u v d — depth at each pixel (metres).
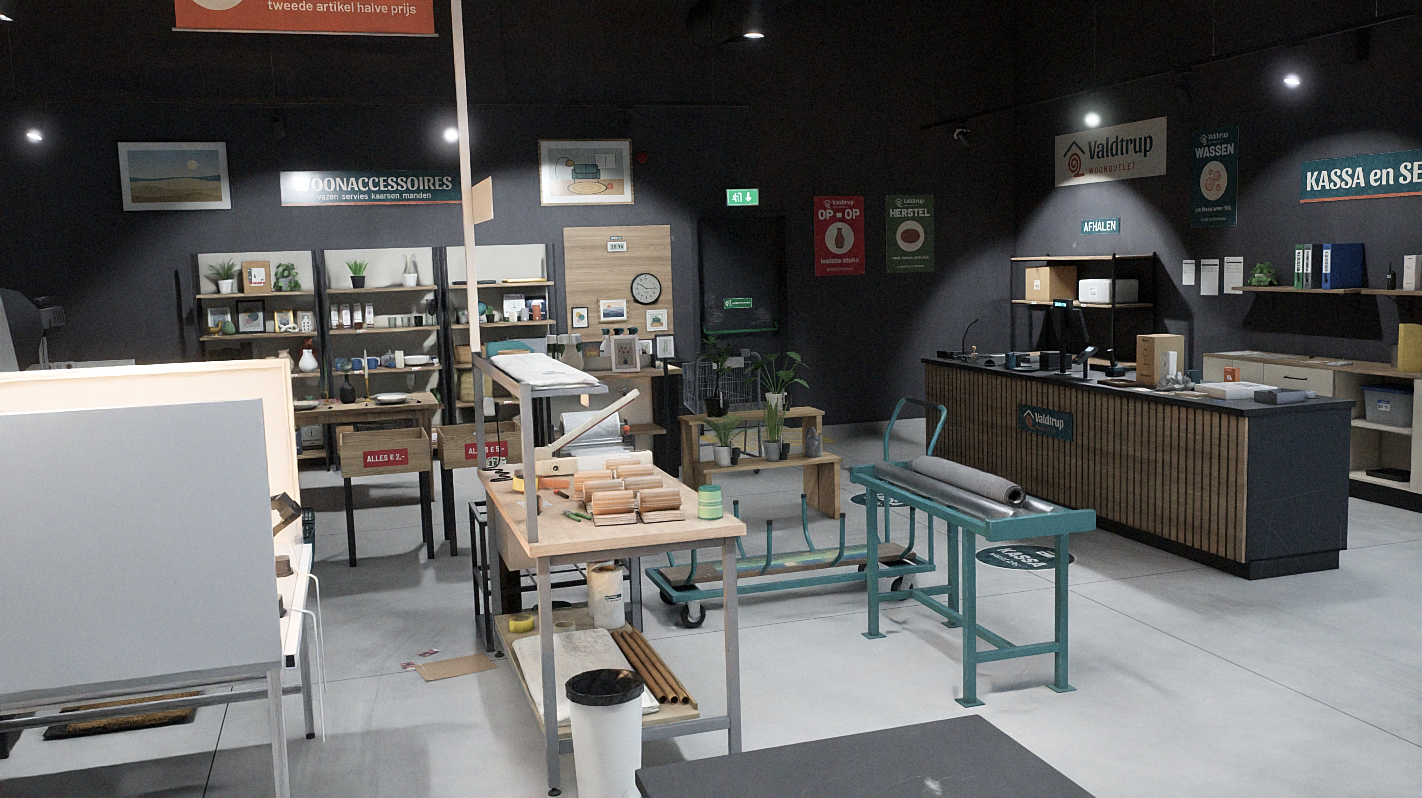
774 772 1.806
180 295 10.341
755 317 12.163
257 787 4.155
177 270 10.313
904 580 6.082
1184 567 6.560
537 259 11.226
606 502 4.163
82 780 4.259
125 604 3.026
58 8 9.836
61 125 9.932
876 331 12.363
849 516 8.076
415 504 8.943
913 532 6.025
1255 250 9.401
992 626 5.652
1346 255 8.366
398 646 5.637
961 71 12.342
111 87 10.013
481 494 9.245
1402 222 8.083
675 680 4.441
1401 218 8.088
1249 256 9.467
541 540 3.938
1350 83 8.419
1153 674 4.961
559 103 8.857
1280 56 9.022
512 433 7.343
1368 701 4.602
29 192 9.913
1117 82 8.676
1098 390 7.310
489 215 4.634
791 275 12.012
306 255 10.608
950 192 12.449
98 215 10.085
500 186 11.060
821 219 12.044
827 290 12.150
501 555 5.207
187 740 4.591
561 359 7.632
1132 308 10.513
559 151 11.175
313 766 4.315
